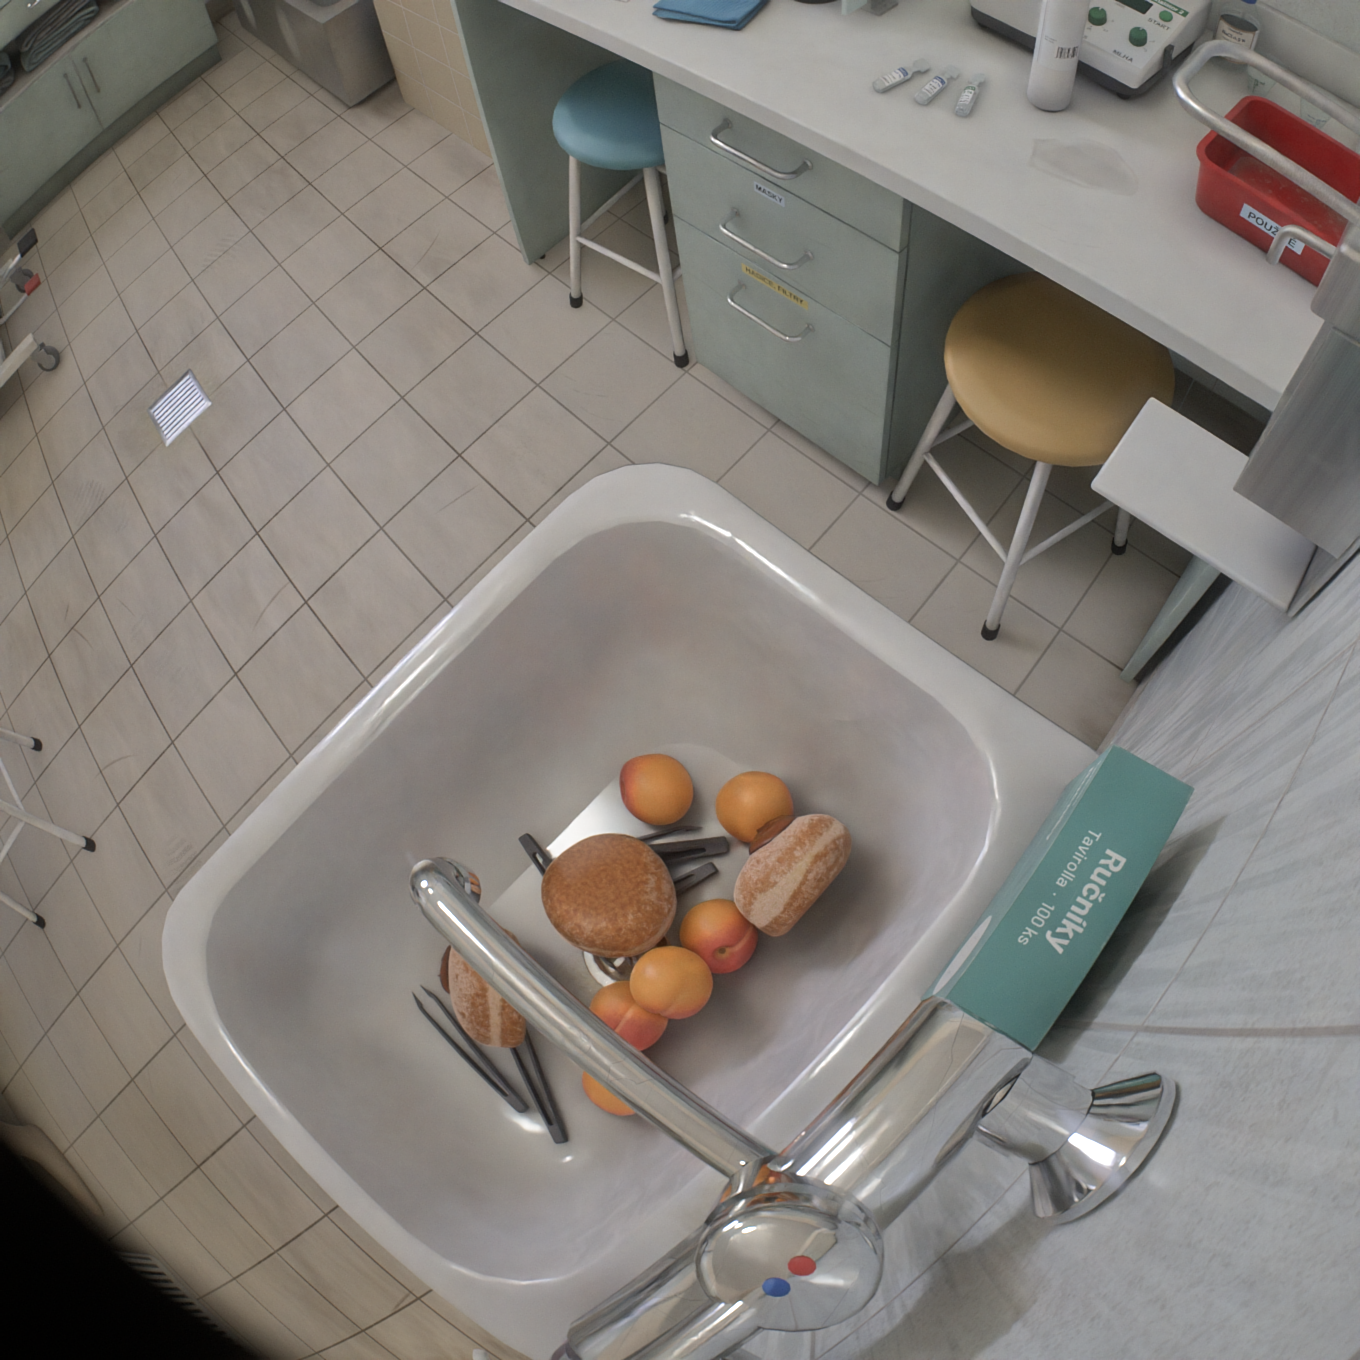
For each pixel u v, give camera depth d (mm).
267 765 1215
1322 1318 58
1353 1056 133
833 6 1107
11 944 853
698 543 591
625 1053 247
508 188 1679
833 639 555
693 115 1153
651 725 637
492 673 554
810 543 1507
